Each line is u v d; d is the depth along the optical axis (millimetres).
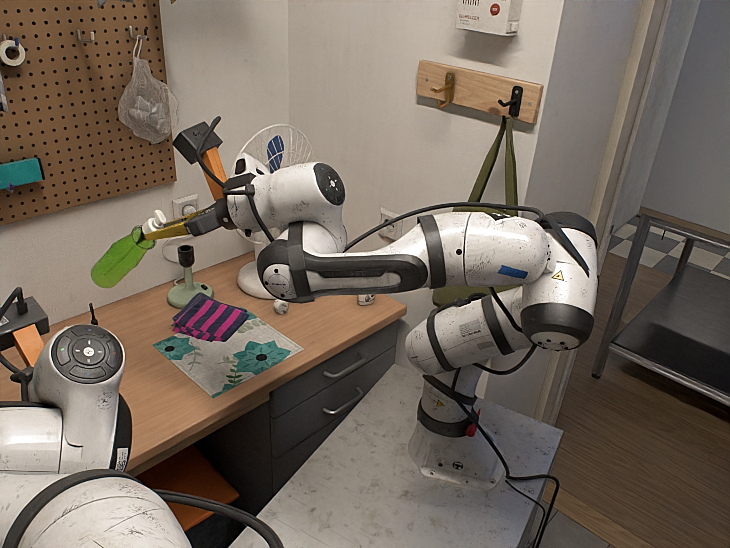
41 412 576
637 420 2523
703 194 2152
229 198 928
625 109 1466
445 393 1184
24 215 1288
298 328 1505
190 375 1318
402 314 1627
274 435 1441
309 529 1138
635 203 4424
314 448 1596
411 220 1554
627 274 2492
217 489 1608
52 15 1173
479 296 1125
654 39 1424
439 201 1466
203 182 1633
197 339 1437
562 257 841
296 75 1680
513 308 989
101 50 1273
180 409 1222
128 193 1479
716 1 1917
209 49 1488
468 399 1202
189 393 1267
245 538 1112
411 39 1362
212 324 1467
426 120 1410
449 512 1192
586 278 832
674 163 2188
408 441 1360
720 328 2780
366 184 1628
